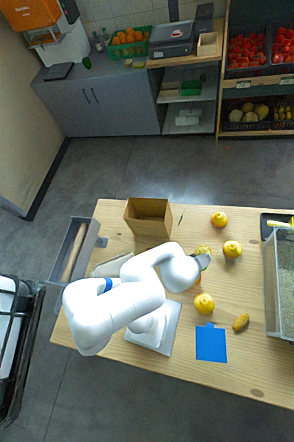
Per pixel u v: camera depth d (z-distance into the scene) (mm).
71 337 913
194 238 1004
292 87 1684
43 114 2404
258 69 1616
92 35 2192
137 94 2068
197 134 2423
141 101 2127
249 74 1688
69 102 2301
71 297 491
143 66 1860
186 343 816
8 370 1521
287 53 1532
